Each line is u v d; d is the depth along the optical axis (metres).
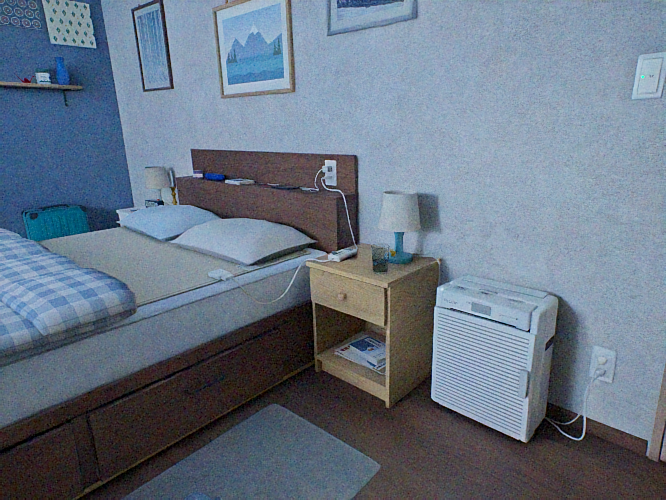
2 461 1.195
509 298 1.542
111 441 1.401
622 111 1.347
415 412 1.740
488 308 1.517
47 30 3.250
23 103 3.214
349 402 1.810
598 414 1.585
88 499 1.387
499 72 1.559
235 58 2.505
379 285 1.628
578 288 1.535
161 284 1.678
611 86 1.352
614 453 1.521
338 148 2.139
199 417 1.631
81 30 3.379
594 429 1.599
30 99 3.240
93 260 2.008
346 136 2.089
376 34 1.862
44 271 1.560
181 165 3.192
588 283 1.511
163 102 3.168
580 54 1.388
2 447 1.206
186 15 2.749
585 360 1.573
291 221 2.251
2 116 3.142
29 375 1.247
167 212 2.427
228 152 2.716
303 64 2.178
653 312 1.405
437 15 1.668
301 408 1.780
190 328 1.594
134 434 1.454
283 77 2.277
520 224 1.621
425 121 1.792
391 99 1.879
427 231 1.897
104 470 1.402
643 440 1.502
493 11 1.532
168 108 3.140
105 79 3.569
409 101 1.822
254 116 2.518
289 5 2.139
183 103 2.993
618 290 1.455
